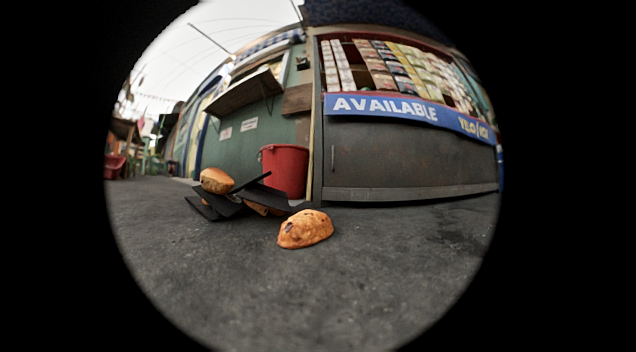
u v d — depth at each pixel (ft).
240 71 3.477
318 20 2.374
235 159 3.192
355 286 0.198
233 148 3.274
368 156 1.100
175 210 0.510
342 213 0.996
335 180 1.195
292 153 1.613
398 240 0.388
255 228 0.601
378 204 1.286
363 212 0.985
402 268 0.204
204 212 0.582
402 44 0.904
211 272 0.188
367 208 1.129
